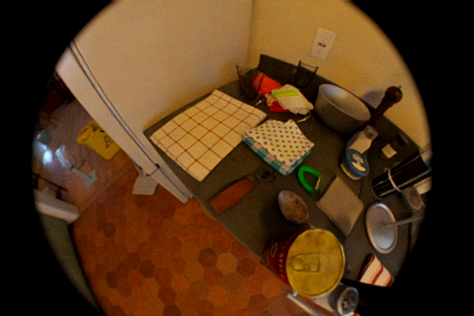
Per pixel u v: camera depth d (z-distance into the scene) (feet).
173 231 3.308
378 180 0.809
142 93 1.107
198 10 0.878
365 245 0.644
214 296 2.467
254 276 2.747
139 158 1.555
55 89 6.188
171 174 2.305
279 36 1.373
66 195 3.525
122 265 2.643
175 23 0.851
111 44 0.623
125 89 0.951
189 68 1.312
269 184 0.916
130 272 2.578
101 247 2.802
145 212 3.533
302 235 0.424
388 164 1.019
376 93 1.002
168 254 2.970
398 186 0.624
